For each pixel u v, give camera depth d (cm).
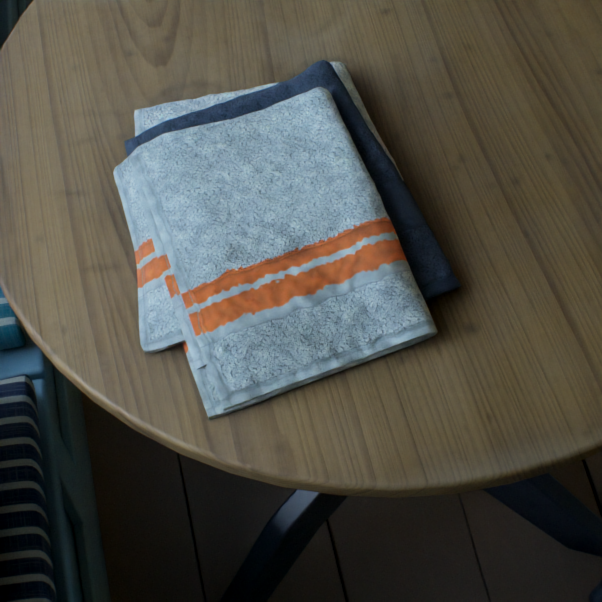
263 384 84.8
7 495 108.4
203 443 83.7
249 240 87.1
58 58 103.5
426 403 84.7
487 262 90.7
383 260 86.2
